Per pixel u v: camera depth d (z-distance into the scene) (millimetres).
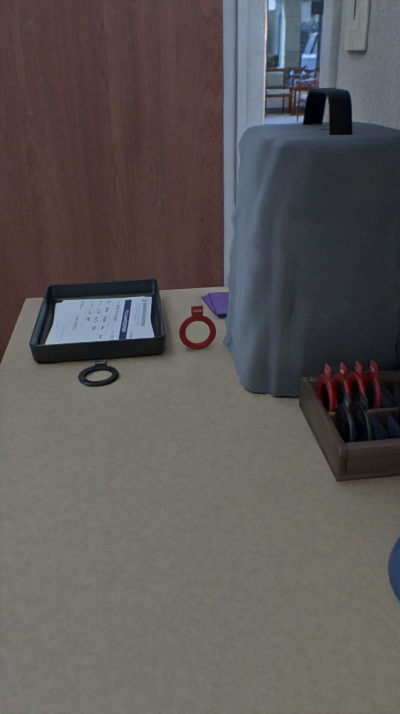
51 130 1789
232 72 1815
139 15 1679
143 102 1783
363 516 392
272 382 525
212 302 723
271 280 496
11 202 1869
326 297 497
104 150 1832
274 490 418
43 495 418
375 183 463
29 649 309
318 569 353
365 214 471
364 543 371
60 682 292
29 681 292
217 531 383
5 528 389
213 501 409
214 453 458
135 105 1784
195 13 1693
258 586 343
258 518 393
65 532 385
